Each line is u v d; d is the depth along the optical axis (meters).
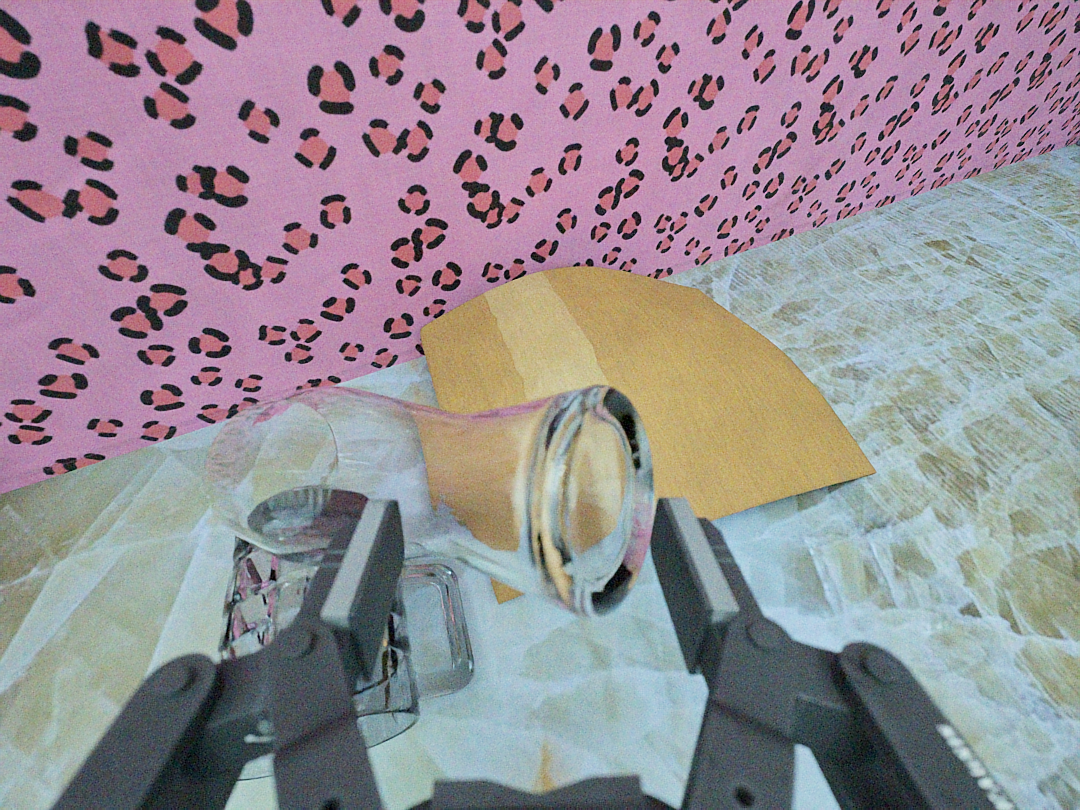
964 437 0.359
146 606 0.277
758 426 0.303
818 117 0.422
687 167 0.394
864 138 0.471
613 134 0.341
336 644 0.087
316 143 0.262
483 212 0.338
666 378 0.304
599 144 0.342
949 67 0.454
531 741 0.238
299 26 0.226
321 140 0.262
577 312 0.326
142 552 0.298
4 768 0.230
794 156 0.443
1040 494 0.329
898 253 0.512
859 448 0.331
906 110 0.470
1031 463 0.345
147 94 0.218
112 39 0.202
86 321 0.272
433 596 0.282
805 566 0.296
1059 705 0.250
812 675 0.089
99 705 0.246
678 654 0.264
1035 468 0.342
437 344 0.353
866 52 0.394
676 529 0.116
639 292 0.370
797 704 0.086
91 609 0.276
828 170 0.480
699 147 0.385
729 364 0.330
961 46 0.441
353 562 0.106
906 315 0.448
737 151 0.407
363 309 0.349
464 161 0.306
